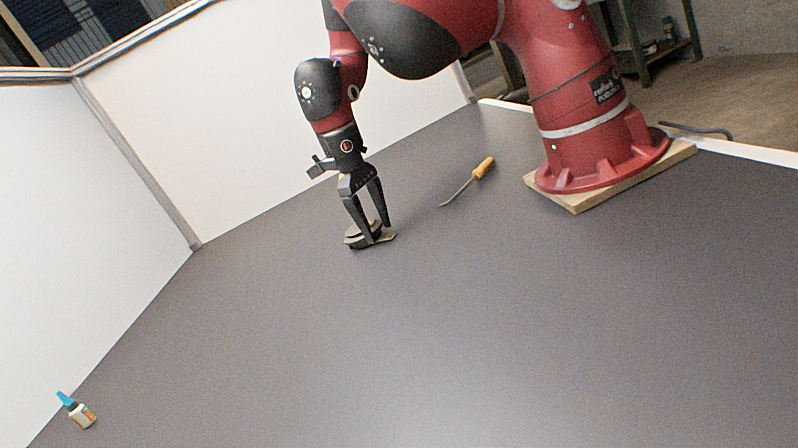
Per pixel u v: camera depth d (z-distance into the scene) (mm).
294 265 1070
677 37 3488
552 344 460
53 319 1065
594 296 492
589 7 4355
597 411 371
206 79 1677
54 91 1491
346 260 938
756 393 325
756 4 2754
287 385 627
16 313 986
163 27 1584
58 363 1022
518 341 487
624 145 664
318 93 801
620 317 448
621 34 4104
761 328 367
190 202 1814
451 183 1053
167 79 1660
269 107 1736
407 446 433
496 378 455
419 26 595
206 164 1774
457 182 1039
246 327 877
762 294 395
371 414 496
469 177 1030
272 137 1773
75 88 1606
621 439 342
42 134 1338
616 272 510
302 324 772
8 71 1297
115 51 1584
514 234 698
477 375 471
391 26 598
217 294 1158
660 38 3665
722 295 414
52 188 1269
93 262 1278
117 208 1501
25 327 989
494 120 1382
